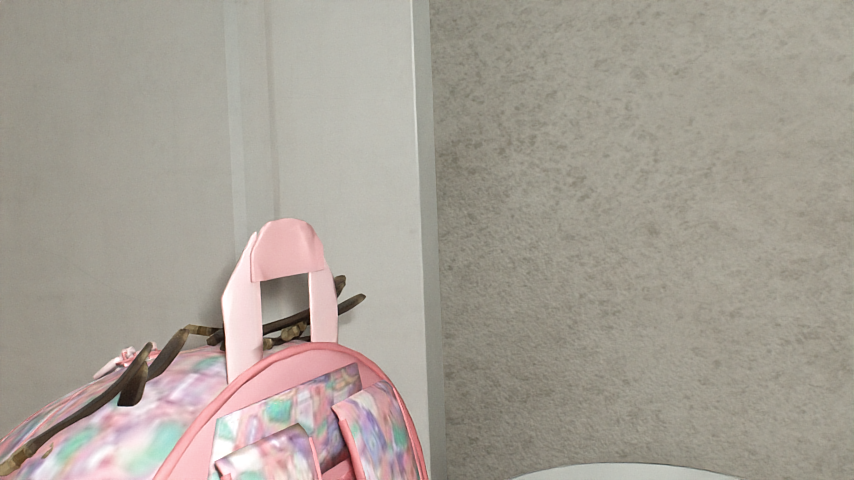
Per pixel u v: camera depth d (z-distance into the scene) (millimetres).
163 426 324
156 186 707
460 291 760
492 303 749
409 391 629
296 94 650
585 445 725
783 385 663
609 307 711
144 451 313
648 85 688
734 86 664
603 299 712
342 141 638
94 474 304
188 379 349
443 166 759
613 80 699
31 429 361
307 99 647
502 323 747
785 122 652
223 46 675
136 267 720
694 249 682
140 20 704
